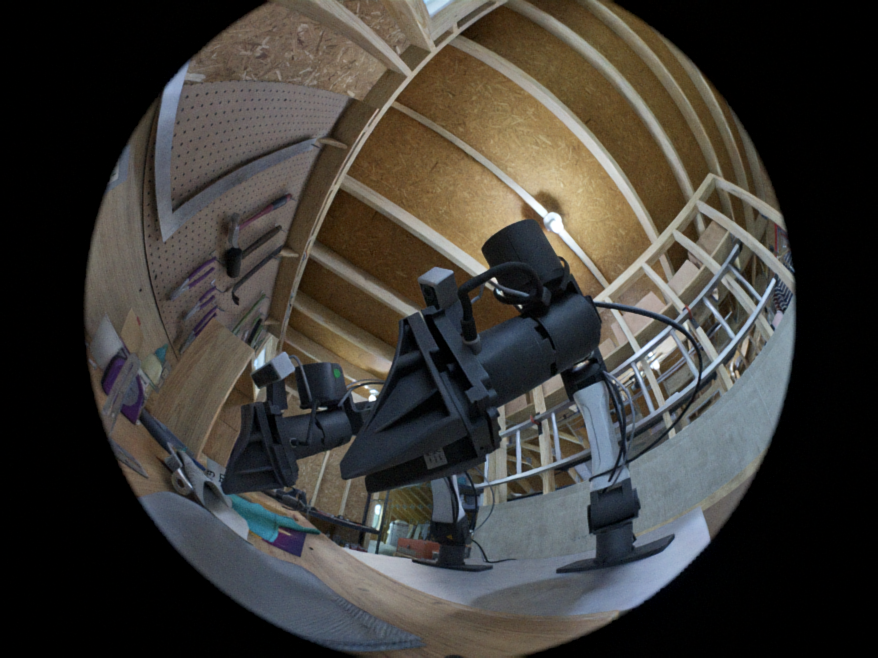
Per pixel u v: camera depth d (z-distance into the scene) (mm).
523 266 138
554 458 4047
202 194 288
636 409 2725
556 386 1663
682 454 493
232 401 697
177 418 273
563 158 1227
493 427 126
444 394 122
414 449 111
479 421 125
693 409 2169
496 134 1207
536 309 179
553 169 1289
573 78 822
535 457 4282
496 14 552
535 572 213
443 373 159
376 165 1396
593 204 1377
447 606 72
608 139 1052
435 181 1446
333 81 585
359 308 2165
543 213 1323
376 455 119
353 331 2237
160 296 288
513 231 176
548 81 892
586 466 3656
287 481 177
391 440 125
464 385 149
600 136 1057
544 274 169
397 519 8125
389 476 138
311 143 607
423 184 1465
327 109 553
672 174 1015
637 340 1264
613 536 155
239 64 153
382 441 125
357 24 249
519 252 175
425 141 1281
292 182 731
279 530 188
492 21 611
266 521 184
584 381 391
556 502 922
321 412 284
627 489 194
